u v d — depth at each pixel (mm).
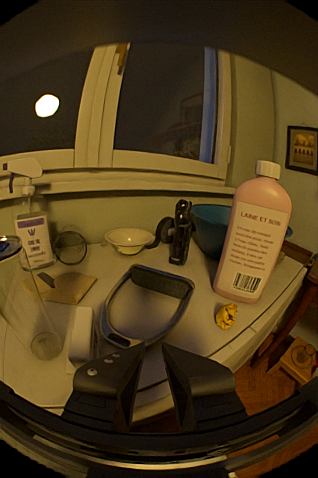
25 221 262
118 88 354
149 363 165
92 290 287
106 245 476
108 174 472
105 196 458
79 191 378
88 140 383
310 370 386
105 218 481
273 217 218
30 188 260
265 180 218
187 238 378
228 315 221
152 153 494
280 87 611
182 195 594
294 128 651
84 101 328
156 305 273
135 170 511
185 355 77
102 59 280
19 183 336
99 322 219
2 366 85
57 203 392
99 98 337
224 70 476
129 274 311
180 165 559
